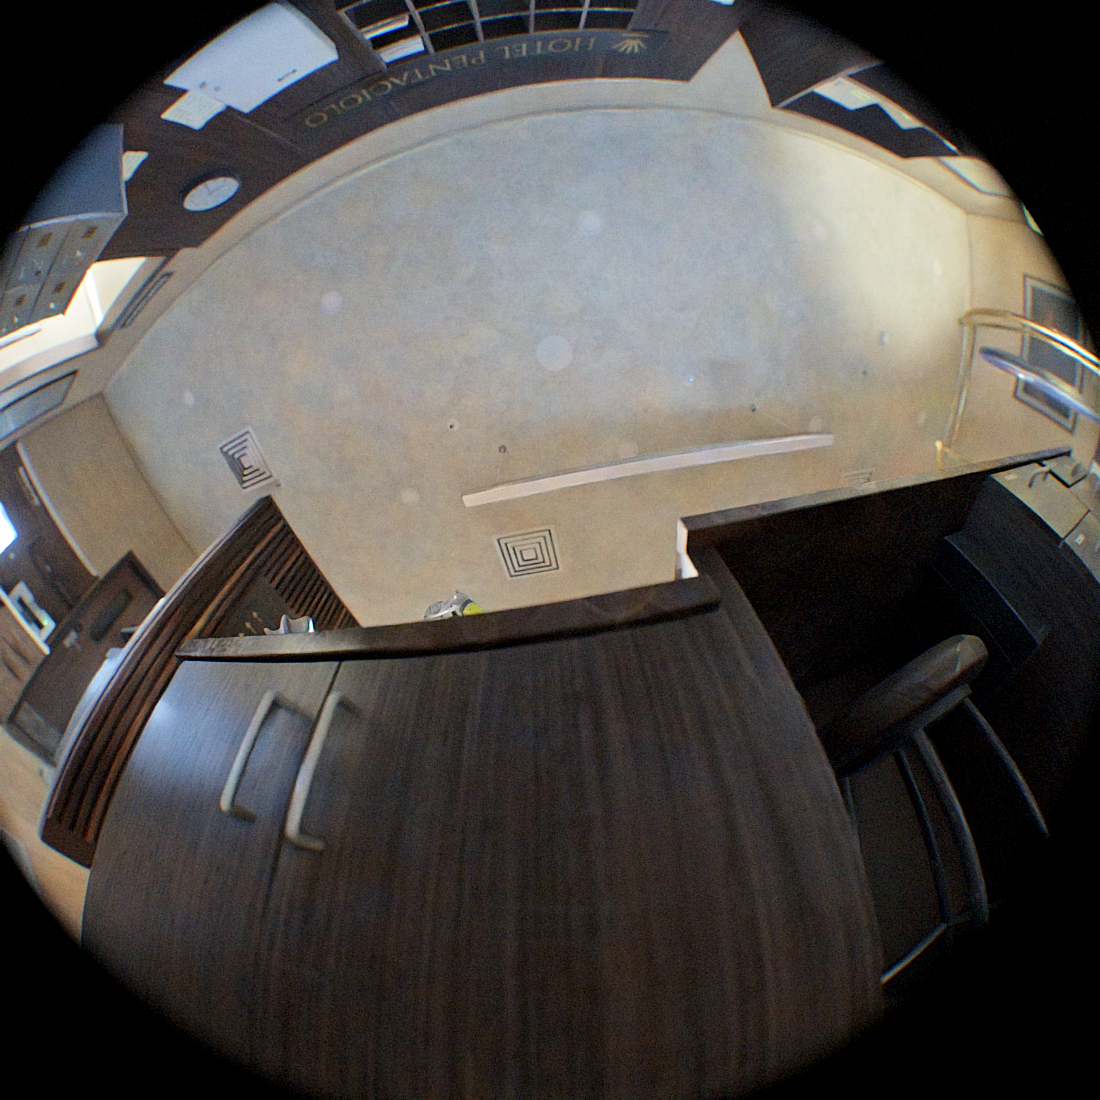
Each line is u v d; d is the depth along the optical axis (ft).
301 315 5.282
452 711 0.874
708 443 7.143
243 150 1.582
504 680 0.925
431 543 8.982
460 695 0.913
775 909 0.303
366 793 0.700
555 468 7.653
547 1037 0.195
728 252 4.515
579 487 7.948
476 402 6.711
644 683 0.814
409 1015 0.235
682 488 7.903
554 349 6.014
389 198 4.032
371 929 0.407
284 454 7.243
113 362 4.296
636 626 0.988
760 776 0.536
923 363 4.846
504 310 5.566
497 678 0.935
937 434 6.015
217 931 0.299
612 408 6.761
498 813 0.627
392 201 4.079
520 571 9.571
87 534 4.872
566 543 8.969
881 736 0.684
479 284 5.242
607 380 6.395
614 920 0.392
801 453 7.101
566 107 2.827
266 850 0.549
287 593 5.774
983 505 0.940
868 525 1.171
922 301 3.798
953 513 1.089
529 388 6.536
